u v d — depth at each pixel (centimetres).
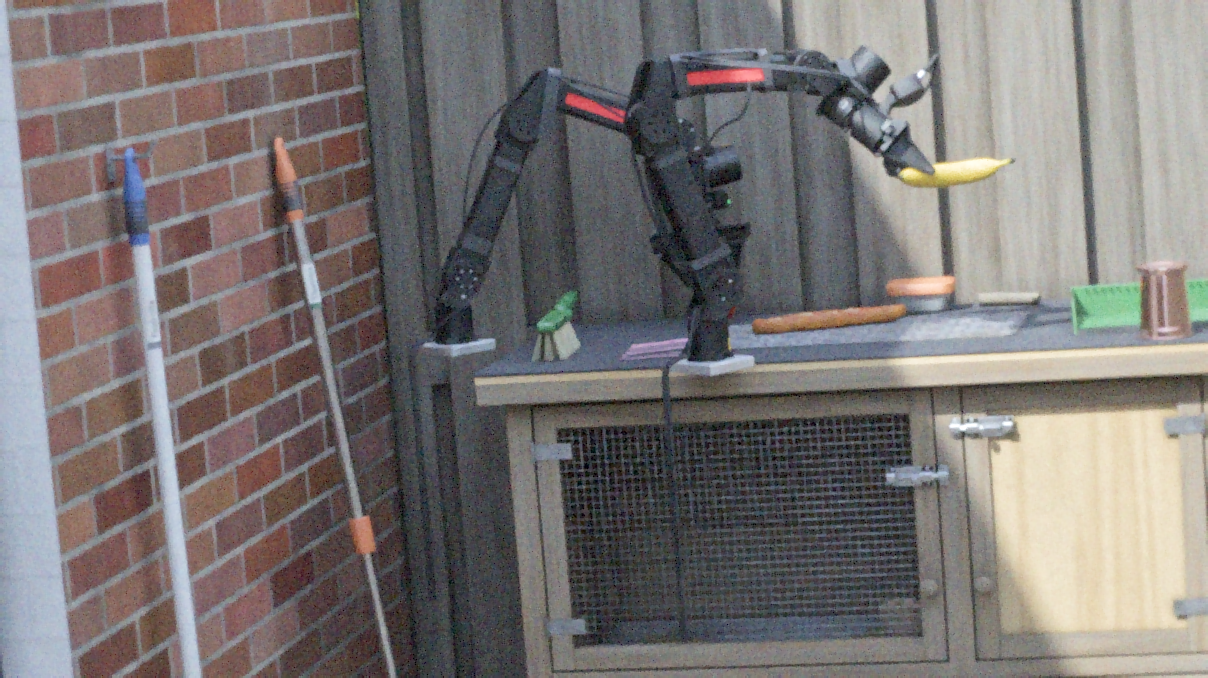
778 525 522.3
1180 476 458.7
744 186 519.2
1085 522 462.8
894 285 502.7
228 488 455.5
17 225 387.8
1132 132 507.1
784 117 516.1
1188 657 461.4
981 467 464.2
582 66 522.3
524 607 482.8
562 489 480.1
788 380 463.6
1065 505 463.1
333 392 484.3
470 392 534.5
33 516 392.8
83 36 408.7
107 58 416.7
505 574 537.8
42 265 391.9
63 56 401.7
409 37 531.4
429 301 537.2
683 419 473.1
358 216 524.6
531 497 480.1
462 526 541.6
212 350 451.7
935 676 470.2
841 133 517.6
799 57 455.0
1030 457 463.2
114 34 419.6
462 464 536.6
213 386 451.4
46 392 391.3
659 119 448.6
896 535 518.2
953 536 466.6
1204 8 498.6
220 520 451.5
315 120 504.1
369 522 487.0
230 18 465.9
